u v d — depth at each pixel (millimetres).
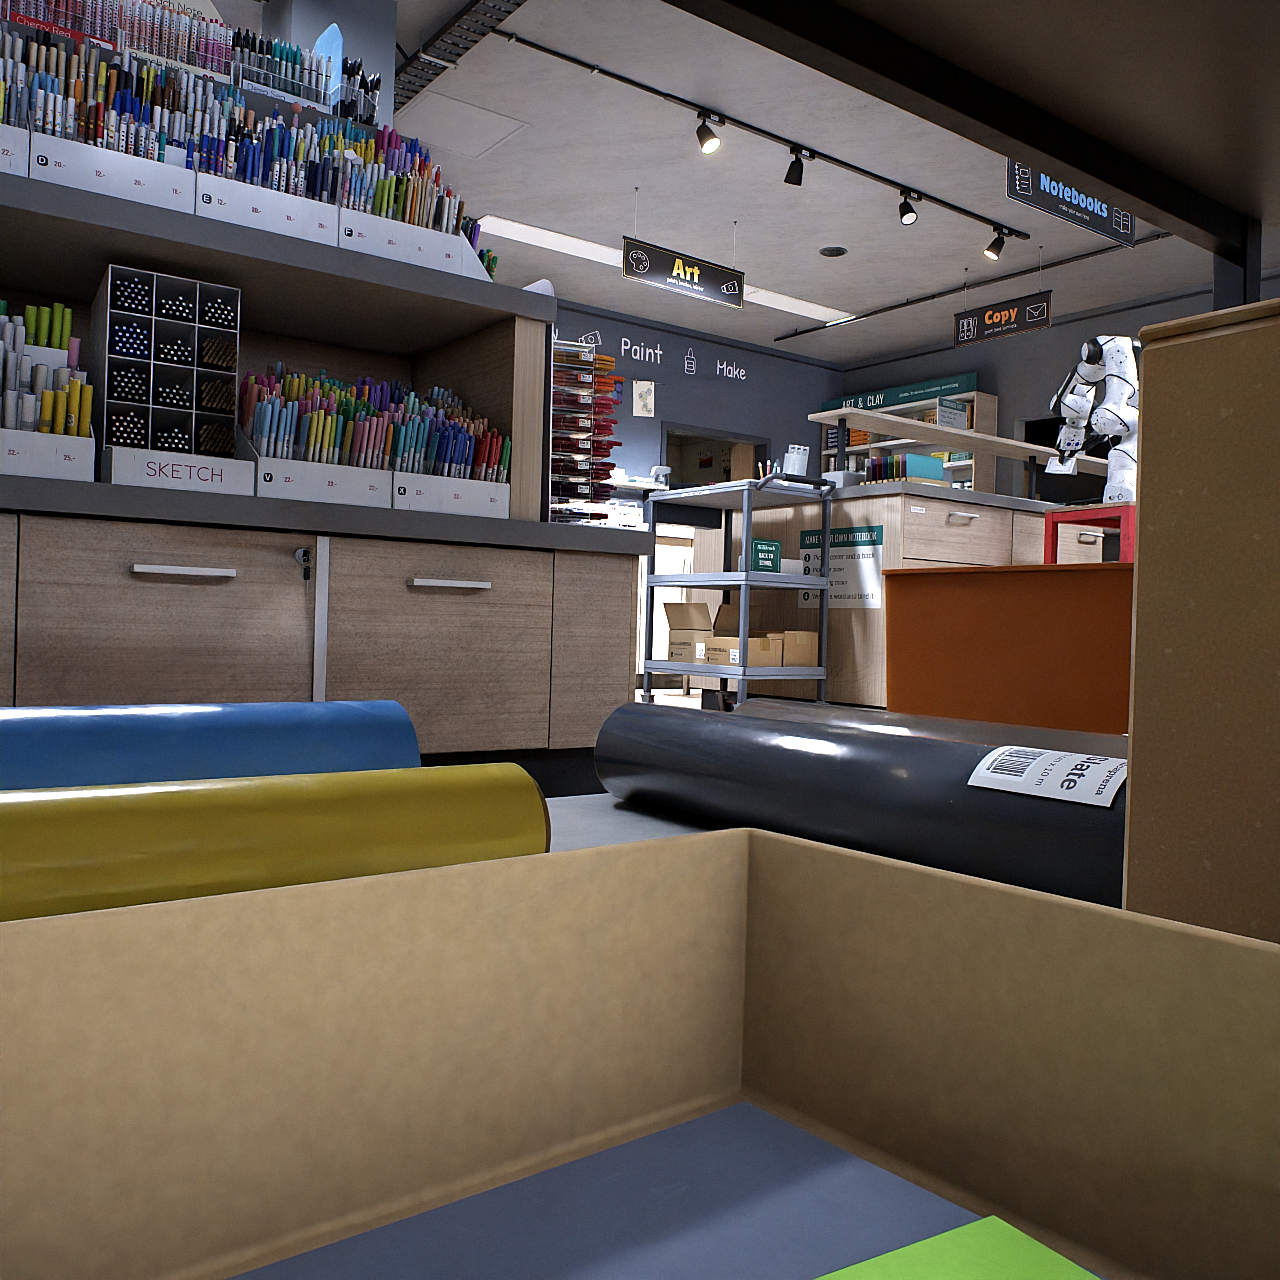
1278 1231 180
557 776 2315
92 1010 181
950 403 4964
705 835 269
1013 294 8501
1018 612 783
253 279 1967
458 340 2356
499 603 2163
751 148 6045
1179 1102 193
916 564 3971
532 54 5095
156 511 1763
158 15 2032
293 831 402
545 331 2202
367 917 212
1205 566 262
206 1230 193
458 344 2355
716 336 9988
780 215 7025
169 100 1889
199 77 2020
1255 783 251
